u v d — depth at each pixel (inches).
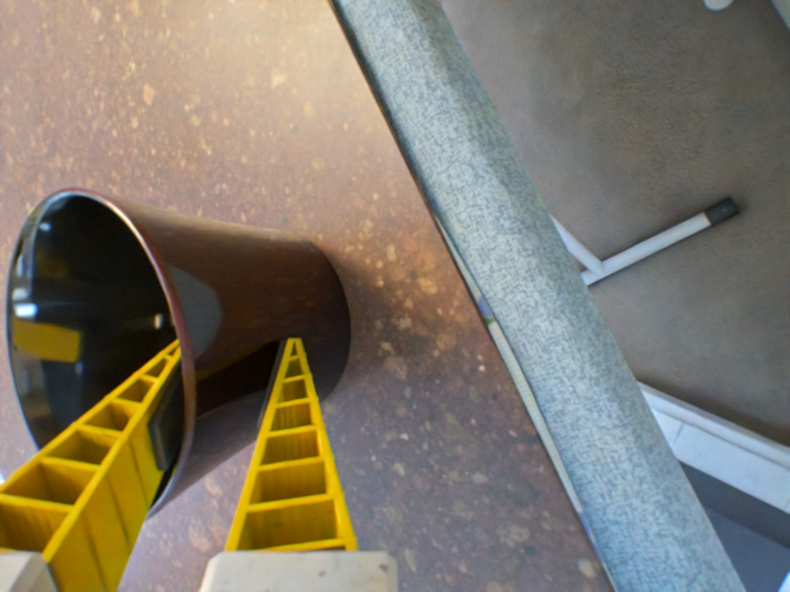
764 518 28.07
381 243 6.58
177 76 8.33
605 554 5.64
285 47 7.09
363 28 6.60
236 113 7.71
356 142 6.62
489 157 6.06
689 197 35.54
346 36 6.61
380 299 6.67
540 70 39.93
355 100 6.57
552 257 5.94
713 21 33.84
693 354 36.35
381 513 7.01
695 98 34.79
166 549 9.84
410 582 6.86
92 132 9.77
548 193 40.54
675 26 34.98
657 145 36.25
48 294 6.49
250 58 7.45
